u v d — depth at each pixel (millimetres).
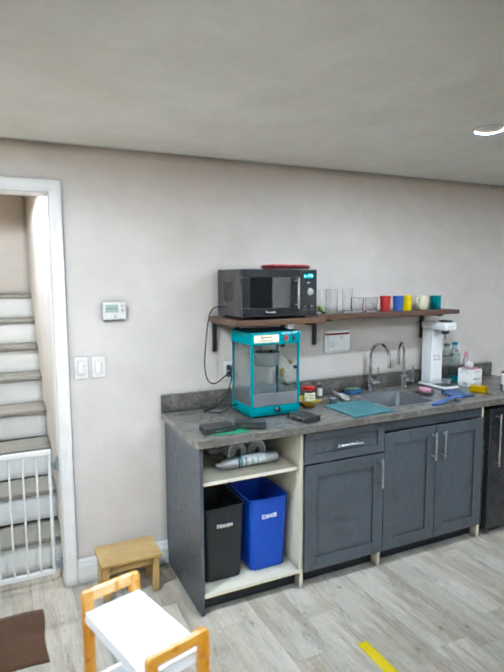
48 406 3563
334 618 2660
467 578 3005
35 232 3790
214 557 2772
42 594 2871
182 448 2816
